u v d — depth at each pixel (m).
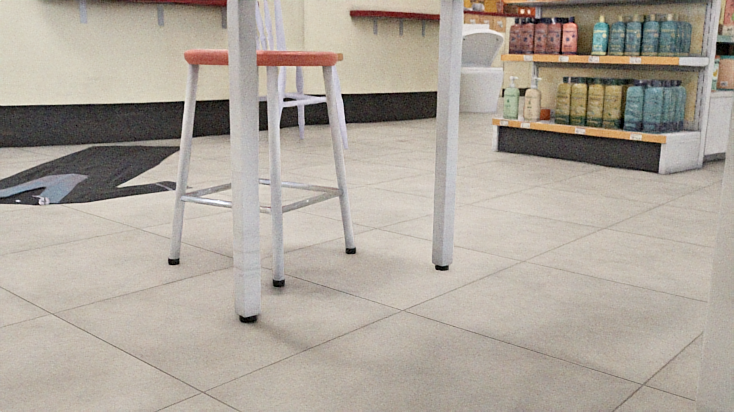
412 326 1.266
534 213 2.182
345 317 1.304
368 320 1.291
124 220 2.010
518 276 1.561
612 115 3.083
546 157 3.378
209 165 2.986
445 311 1.342
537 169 3.020
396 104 5.023
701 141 3.101
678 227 2.033
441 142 1.534
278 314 1.313
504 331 1.250
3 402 0.972
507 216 2.136
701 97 3.061
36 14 3.341
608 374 1.088
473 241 1.845
